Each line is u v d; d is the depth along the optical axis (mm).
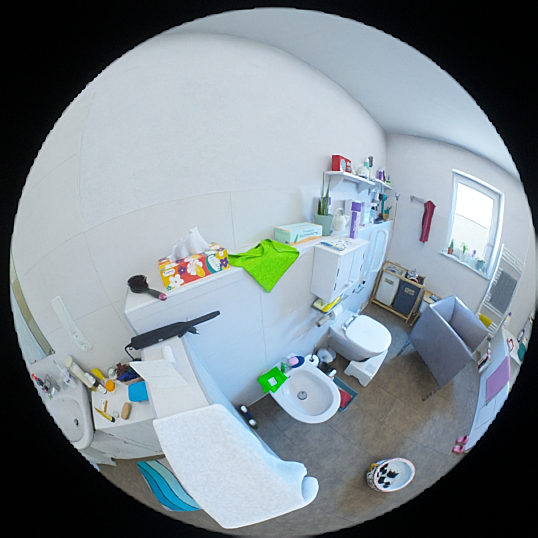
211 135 445
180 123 349
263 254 623
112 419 228
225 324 596
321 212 853
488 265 741
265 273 622
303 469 226
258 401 1093
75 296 285
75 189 185
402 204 1598
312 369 953
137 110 209
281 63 354
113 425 212
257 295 647
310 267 808
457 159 654
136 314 358
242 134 512
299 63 386
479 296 859
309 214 931
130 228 401
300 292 835
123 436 246
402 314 1858
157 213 450
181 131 370
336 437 743
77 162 142
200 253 500
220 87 335
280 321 822
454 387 641
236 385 817
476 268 913
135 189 367
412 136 1022
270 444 748
